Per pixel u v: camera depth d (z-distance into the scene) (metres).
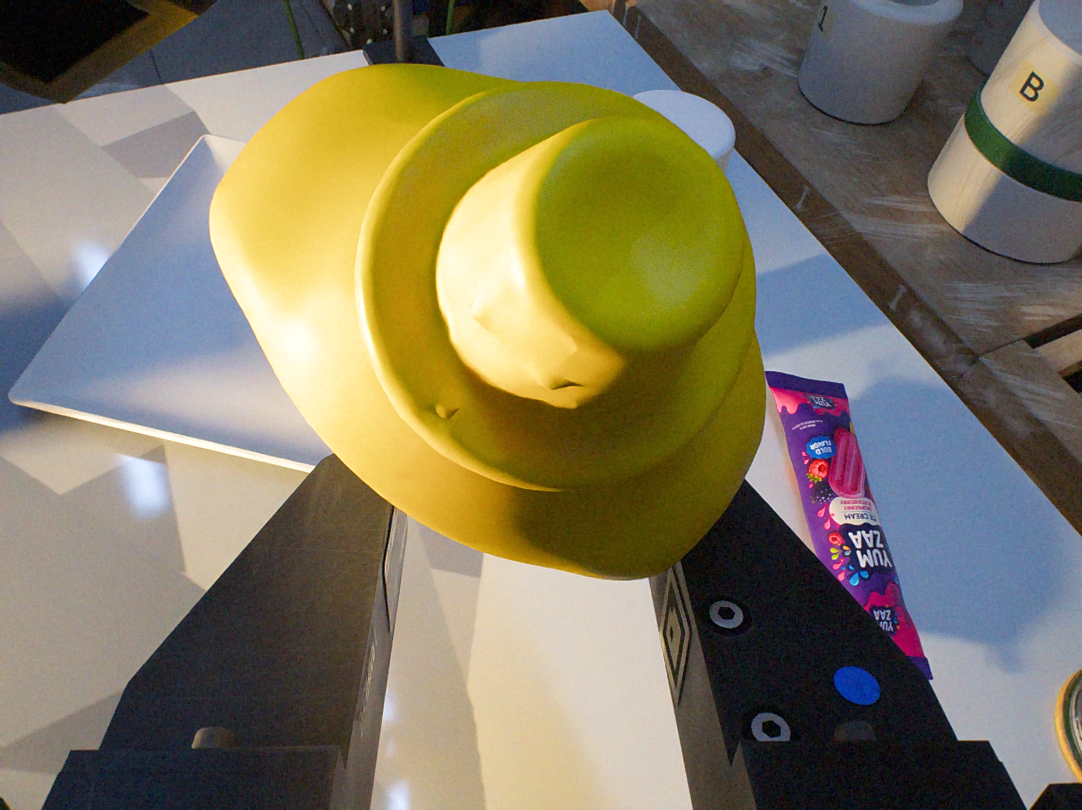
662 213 0.059
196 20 2.299
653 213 0.059
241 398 0.494
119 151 0.628
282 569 0.134
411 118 0.096
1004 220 0.663
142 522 0.448
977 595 0.466
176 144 0.638
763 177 0.783
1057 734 0.420
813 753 0.103
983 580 0.472
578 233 0.057
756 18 0.889
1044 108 0.597
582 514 0.097
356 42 1.390
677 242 0.059
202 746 0.101
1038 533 0.494
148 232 0.558
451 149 0.075
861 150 0.760
